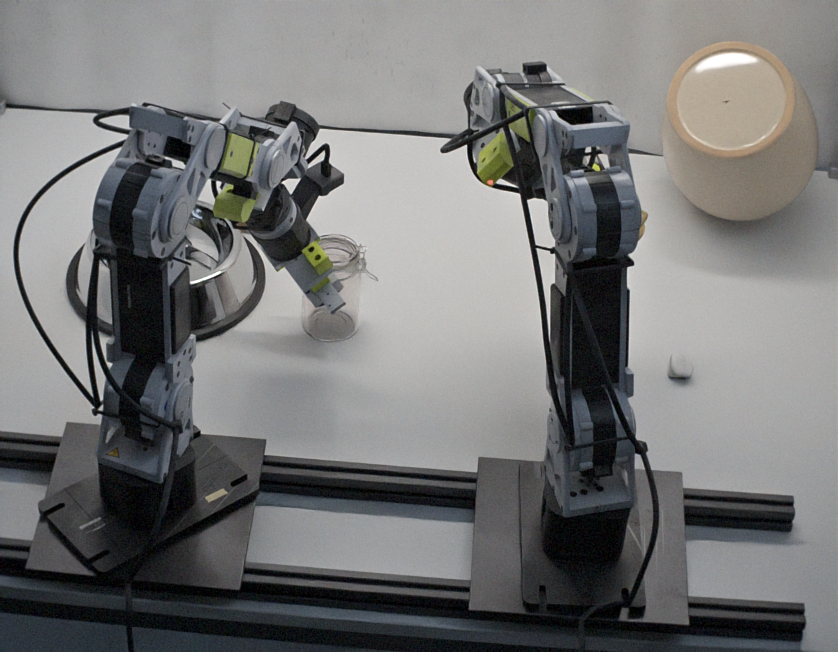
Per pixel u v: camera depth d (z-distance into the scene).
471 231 2.509
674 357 2.299
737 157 2.370
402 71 2.620
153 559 1.989
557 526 1.975
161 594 2.000
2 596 2.007
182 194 1.815
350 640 2.025
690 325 2.384
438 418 2.232
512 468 2.121
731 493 2.114
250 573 1.997
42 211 2.500
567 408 1.891
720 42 2.555
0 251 2.431
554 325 1.920
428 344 2.332
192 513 2.029
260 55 2.625
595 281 1.888
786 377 2.316
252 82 2.651
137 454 1.984
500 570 2.002
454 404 2.251
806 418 2.261
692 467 2.188
